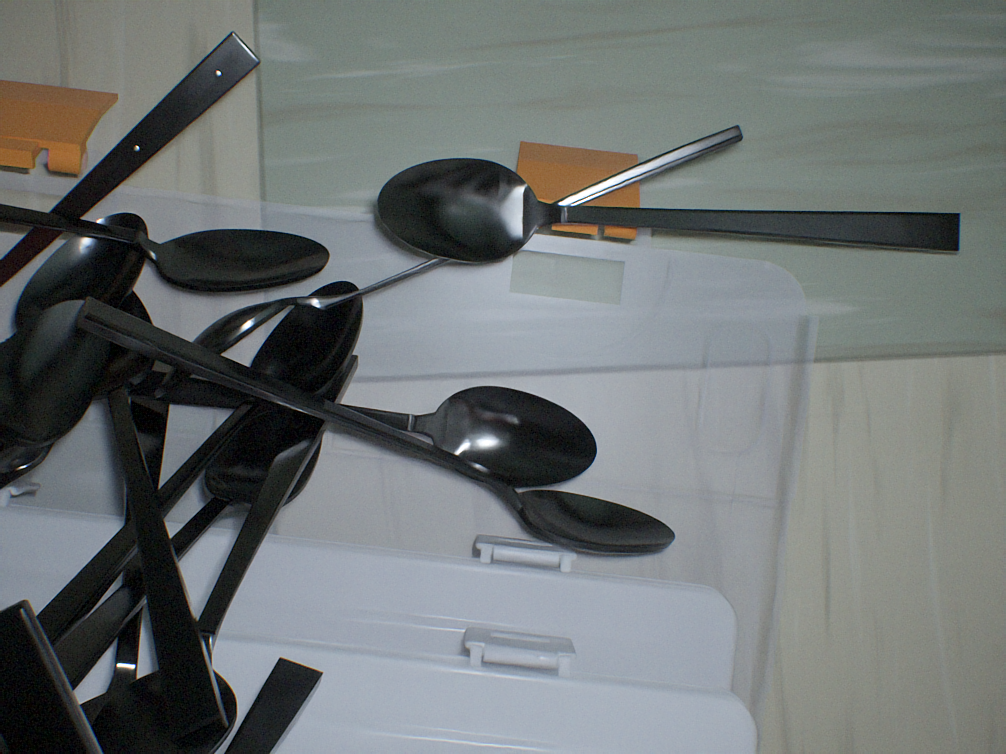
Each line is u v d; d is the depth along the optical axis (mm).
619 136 435
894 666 430
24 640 195
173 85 434
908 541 432
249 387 367
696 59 436
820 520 432
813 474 432
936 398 433
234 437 397
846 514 432
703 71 435
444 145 434
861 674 430
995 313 434
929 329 434
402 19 435
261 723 311
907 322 434
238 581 326
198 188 433
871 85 436
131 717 300
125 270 398
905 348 433
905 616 431
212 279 396
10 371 375
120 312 361
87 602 323
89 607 324
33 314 392
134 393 402
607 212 387
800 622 431
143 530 333
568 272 433
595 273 433
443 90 435
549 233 434
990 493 432
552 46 435
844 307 434
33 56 434
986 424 433
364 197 434
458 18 435
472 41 435
